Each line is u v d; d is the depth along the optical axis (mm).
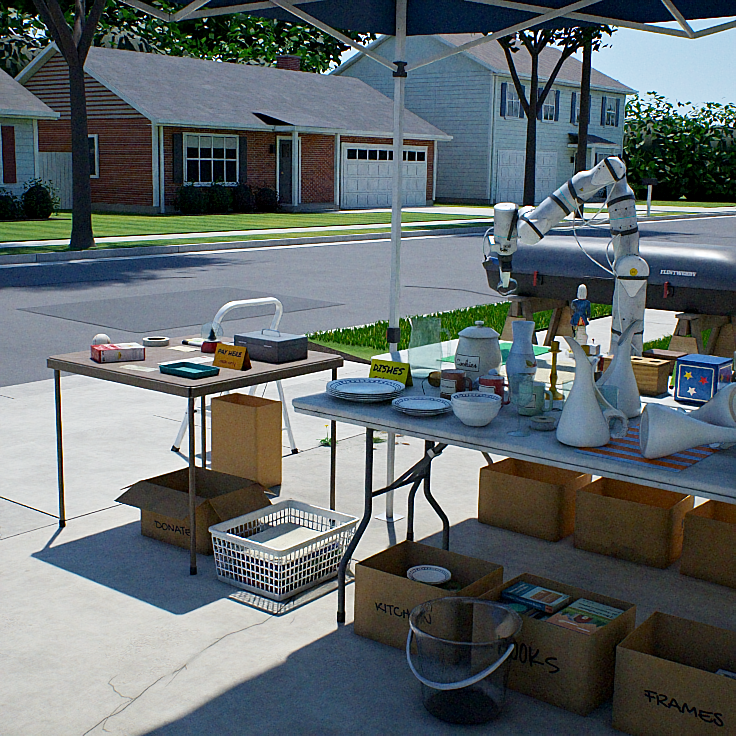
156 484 4344
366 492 3552
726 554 3870
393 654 3297
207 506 4056
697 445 2756
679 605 3710
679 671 2744
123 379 3965
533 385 3321
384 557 3521
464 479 5166
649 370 3598
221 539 3792
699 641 3002
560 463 2853
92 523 4441
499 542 4303
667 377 3652
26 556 4057
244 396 5116
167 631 3430
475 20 4031
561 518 4322
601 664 2977
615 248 4204
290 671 3174
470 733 2844
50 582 3811
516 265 6318
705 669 3003
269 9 3682
